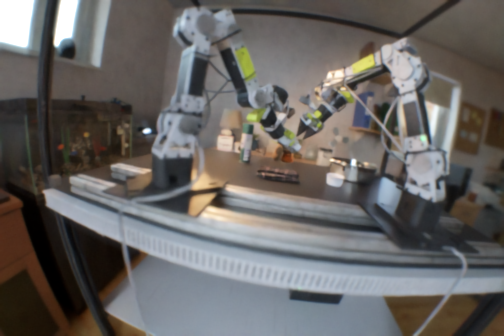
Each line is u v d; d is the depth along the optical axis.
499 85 1.157
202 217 0.331
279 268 0.279
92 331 0.631
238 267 0.297
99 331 0.645
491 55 0.970
